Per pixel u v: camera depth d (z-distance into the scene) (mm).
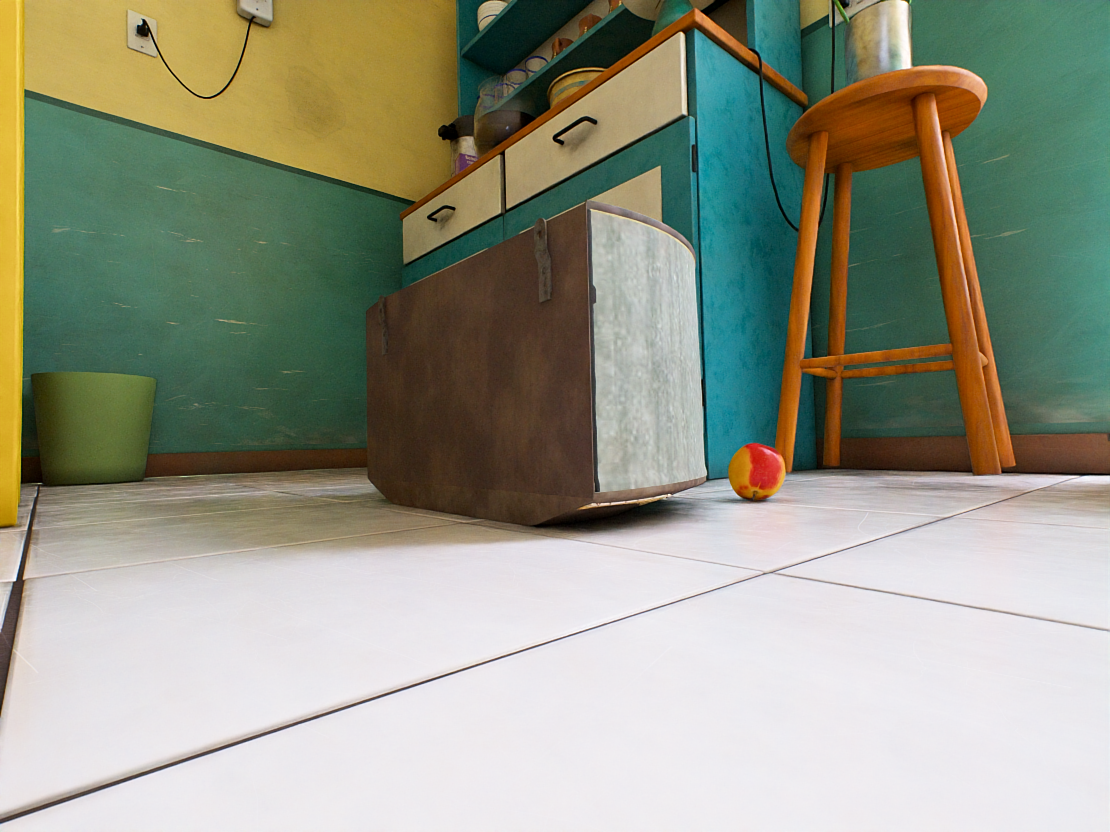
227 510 727
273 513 682
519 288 535
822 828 113
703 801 121
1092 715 156
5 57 630
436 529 520
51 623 263
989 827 113
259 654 214
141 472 1529
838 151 1100
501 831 113
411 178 2317
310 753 144
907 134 1046
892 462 1234
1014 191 1093
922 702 164
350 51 2179
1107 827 113
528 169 1459
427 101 2382
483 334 584
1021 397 1080
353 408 2117
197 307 1812
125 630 248
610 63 1770
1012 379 1091
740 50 1189
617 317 477
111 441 1446
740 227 1182
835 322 1176
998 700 165
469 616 254
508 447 547
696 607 259
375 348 803
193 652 218
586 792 125
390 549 424
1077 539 409
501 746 145
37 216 1583
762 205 1243
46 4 1621
